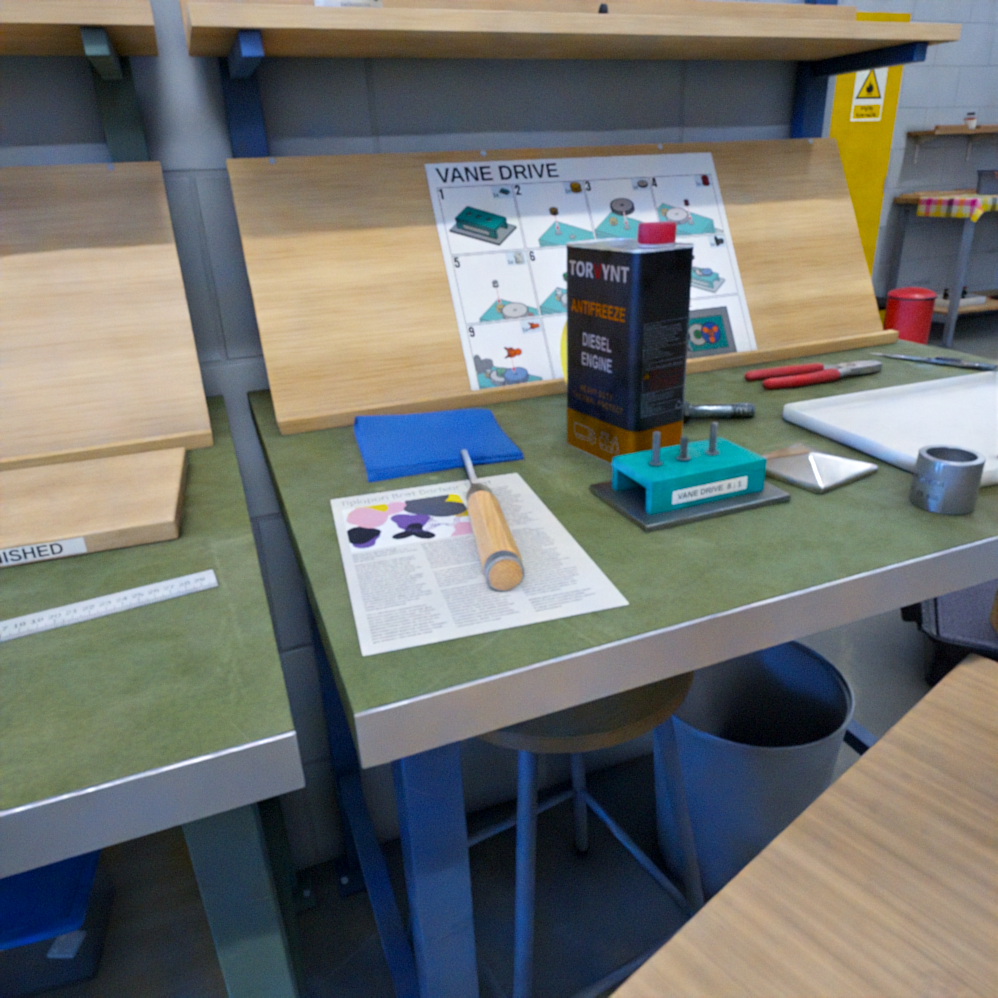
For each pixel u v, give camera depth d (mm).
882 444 673
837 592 493
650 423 665
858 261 1116
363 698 401
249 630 466
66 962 925
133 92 811
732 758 1072
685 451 604
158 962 921
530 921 837
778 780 1075
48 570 549
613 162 1005
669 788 918
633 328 628
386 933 965
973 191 4700
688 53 962
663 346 643
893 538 542
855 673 1754
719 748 1075
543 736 743
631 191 1009
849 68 1042
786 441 735
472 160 943
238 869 457
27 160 822
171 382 804
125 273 803
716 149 1061
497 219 943
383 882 1035
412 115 948
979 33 4537
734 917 442
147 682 421
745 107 1111
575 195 982
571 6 938
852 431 745
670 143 1038
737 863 1166
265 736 377
